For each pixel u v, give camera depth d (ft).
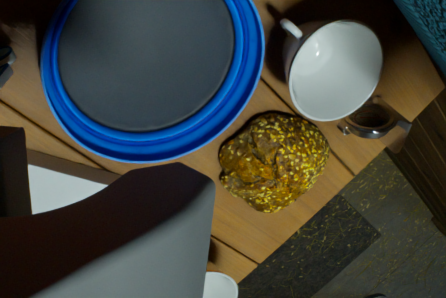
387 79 1.689
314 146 1.597
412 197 7.101
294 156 1.560
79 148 1.430
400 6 0.519
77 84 1.308
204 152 1.593
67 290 0.333
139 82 1.361
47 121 1.348
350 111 1.422
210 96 1.475
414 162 4.560
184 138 1.467
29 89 1.278
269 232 1.908
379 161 6.388
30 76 1.260
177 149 1.451
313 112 1.399
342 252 7.211
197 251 0.522
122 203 0.435
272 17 1.409
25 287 0.319
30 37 1.203
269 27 1.424
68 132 1.264
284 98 1.584
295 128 1.566
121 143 1.420
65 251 0.359
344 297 7.961
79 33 1.232
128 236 0.388
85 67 1.288
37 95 1.296
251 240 1.898
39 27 1.197
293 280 7.166
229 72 1.438
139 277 0.398
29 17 1.174
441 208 5.612
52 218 0.394
